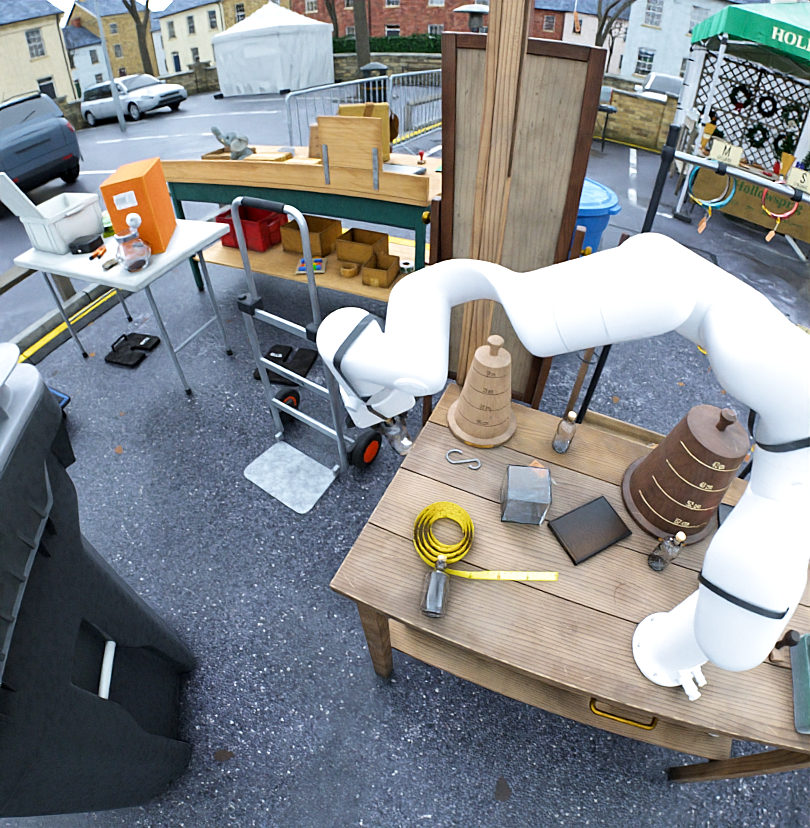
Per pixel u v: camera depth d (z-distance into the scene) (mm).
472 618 667
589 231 1888
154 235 1648
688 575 700
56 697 571
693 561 719
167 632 1112
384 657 1046
